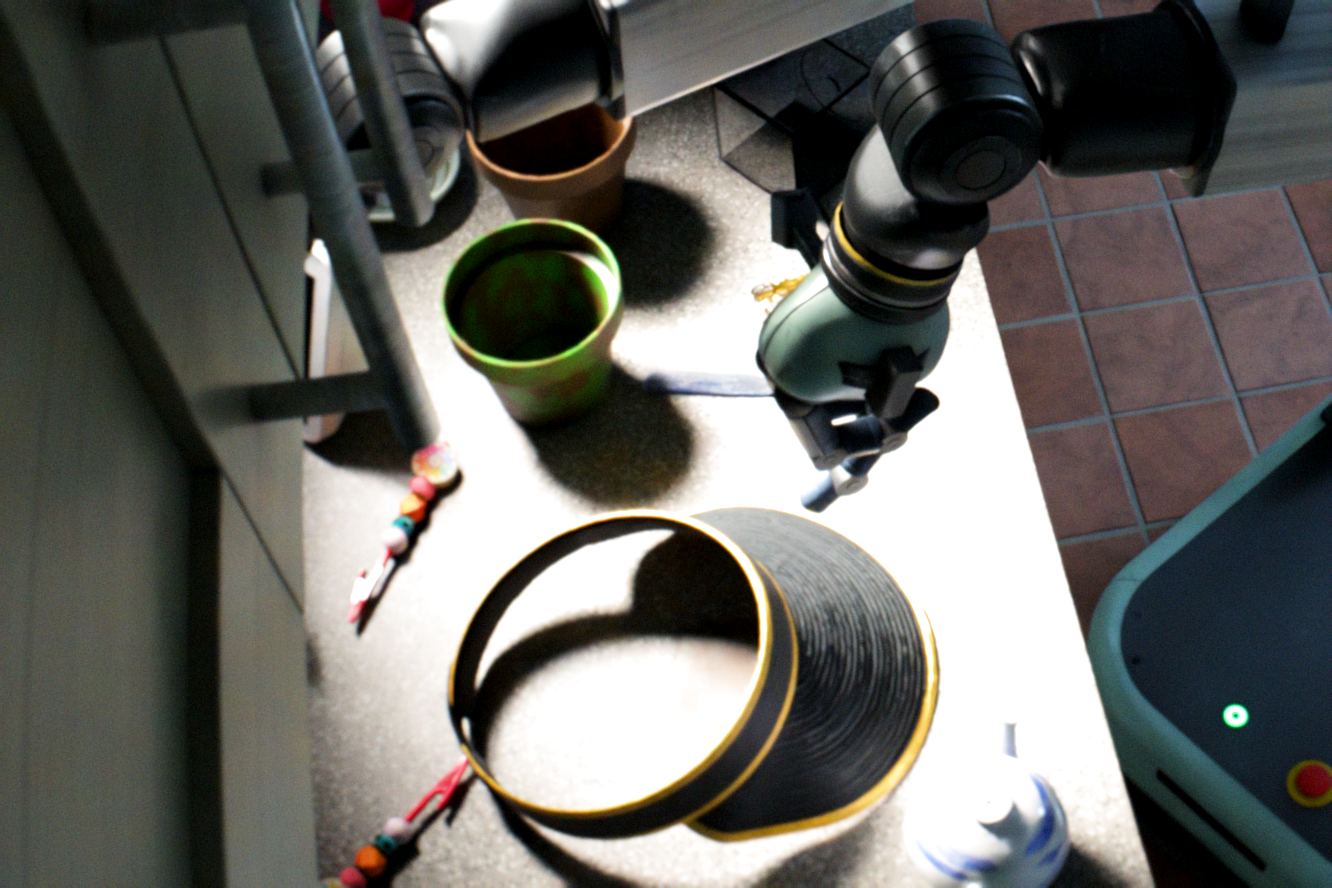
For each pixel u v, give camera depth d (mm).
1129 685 1723
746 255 1221
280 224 480
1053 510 2150
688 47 854
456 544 1053
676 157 1274
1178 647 1754
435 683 989
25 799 244
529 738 973
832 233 808
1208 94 790
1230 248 2438
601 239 1220
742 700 1003
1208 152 793
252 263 443
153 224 357
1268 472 1899
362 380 425
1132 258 2415
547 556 1008
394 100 457
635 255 1213
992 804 896
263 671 381
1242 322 2357
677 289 1197
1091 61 776
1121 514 2153
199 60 413
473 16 806
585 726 982
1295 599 1798
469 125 810
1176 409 2259
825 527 1076
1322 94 797
